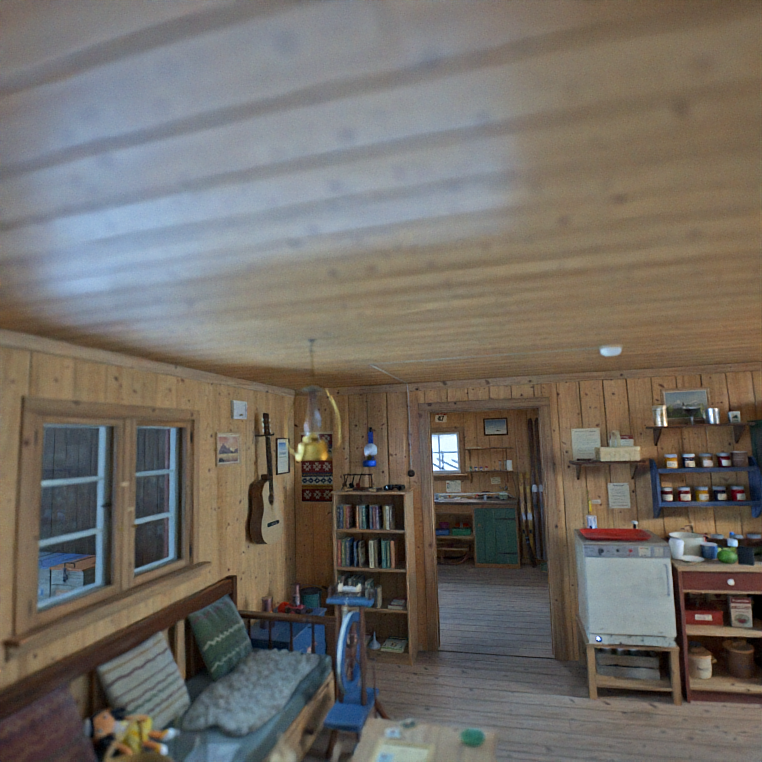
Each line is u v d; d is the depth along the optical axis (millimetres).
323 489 4230
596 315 1926
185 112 666
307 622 2948
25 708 1707
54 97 622
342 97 649
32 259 1162
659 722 2740
